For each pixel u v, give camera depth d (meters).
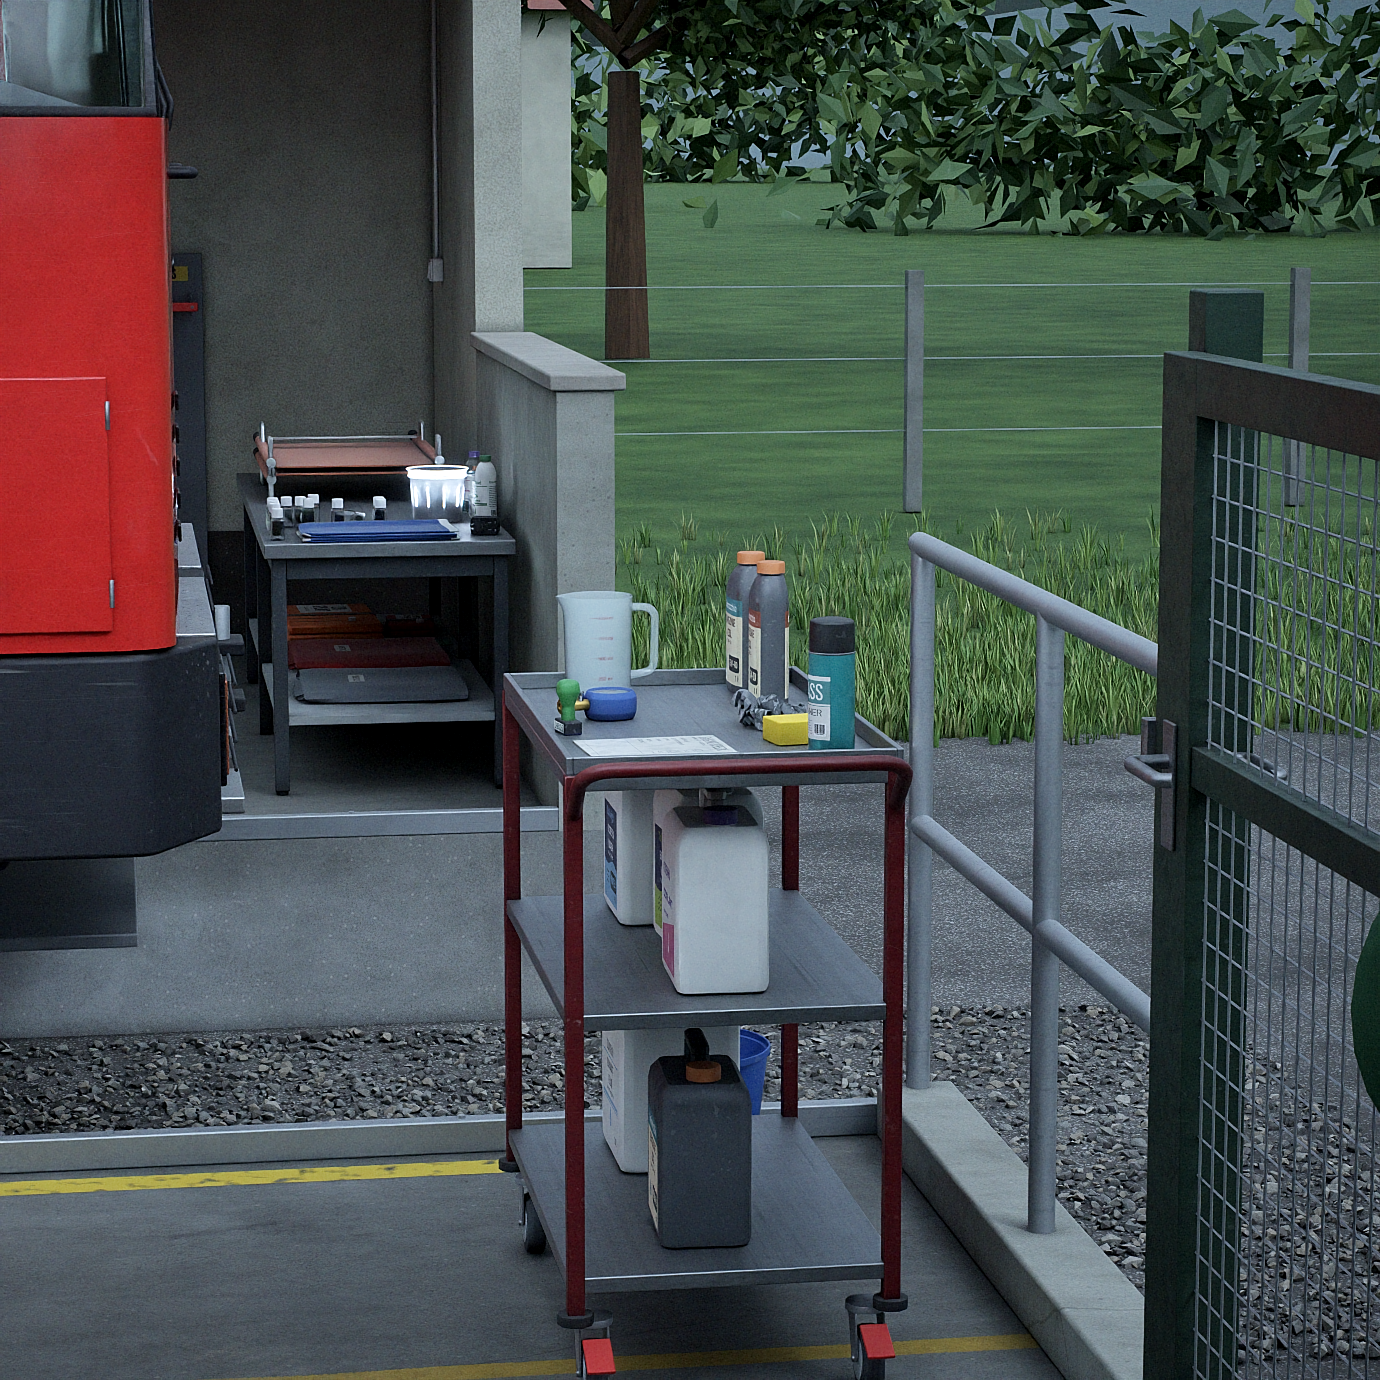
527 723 5.311
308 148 12.372
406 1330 5.354
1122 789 12.598
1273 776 4.072
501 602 9.757
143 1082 8.626
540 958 5.258
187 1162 6.213
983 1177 5.801
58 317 6.223
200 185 12.332
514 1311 5.441
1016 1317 5.413
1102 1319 5.100
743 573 5.525
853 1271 5.035
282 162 12.365
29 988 9.084
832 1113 6.391
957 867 5.934
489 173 10.995
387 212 12.449
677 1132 5.069
